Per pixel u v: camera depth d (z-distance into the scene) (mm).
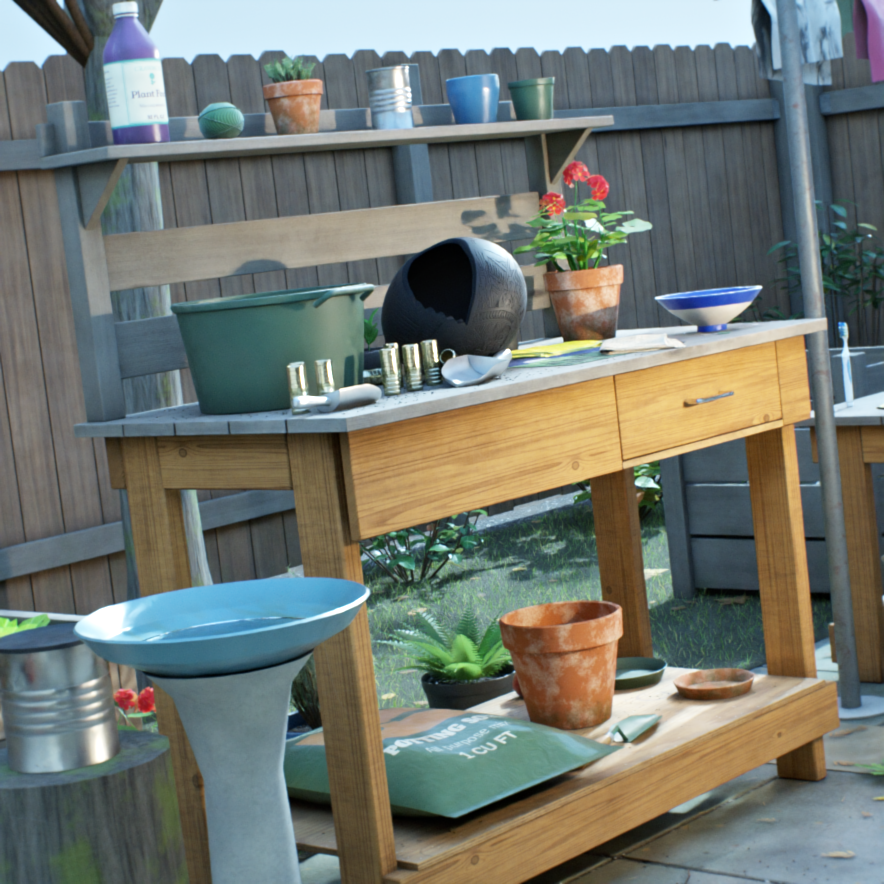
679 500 5643
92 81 4938
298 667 2532
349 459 2862
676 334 3740
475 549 6932
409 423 2949
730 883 3313
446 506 3006
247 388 3048
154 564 3182
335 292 3005
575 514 7430
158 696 3226
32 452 5937
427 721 3333
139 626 2656
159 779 2846
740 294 3653
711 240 8488
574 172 3773
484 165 7428
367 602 6170
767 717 3626
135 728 3562
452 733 3269
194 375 3119
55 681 2809
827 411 4224
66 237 3194
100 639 2437
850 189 8788
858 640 4515
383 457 2908
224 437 3028
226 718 2504
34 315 5948
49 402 5984
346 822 2981
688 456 5625
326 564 2925
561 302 3812
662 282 8227
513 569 6426
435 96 7238
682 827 3636
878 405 4547
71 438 6041
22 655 2807
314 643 2472
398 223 3735
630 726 3548
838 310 8233
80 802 2759
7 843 2774
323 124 3606
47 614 3934
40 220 5968
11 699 2827
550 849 3174
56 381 6003
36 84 5963
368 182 6981
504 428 3105
